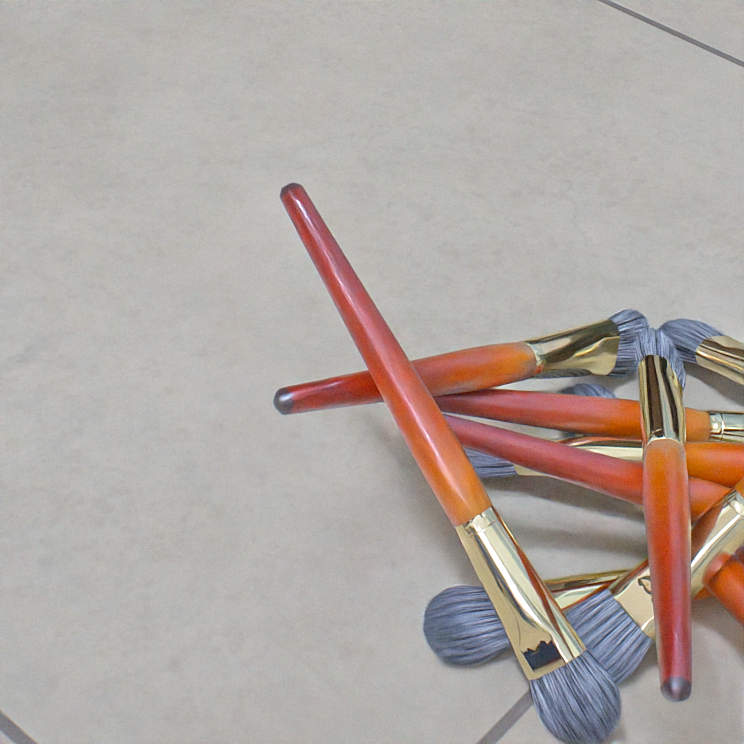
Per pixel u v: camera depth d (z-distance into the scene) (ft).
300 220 1.525
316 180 2.108
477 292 1.959
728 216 2.102
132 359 1.837
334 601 1.597
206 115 2.203
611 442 1.651
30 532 1.640
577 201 2.107
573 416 1.675
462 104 2.258
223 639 1.555
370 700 1.513
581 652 1.474
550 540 1.672
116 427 1.756
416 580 1.623
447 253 2.012
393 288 1.956
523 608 1.474
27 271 1.940
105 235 1.999
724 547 1.523
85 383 1.804
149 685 1.511
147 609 1.577
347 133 2.191
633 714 1.518
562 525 1.689
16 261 1.953
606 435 1.689
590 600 1.546
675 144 2.216
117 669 1.523
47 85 2.234
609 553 1.664
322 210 2.062
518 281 1.979
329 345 1.874
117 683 1.511
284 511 1.681
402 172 2.132
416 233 2.038
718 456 1.595
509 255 2.016
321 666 1.539
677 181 2.153
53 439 1.738
